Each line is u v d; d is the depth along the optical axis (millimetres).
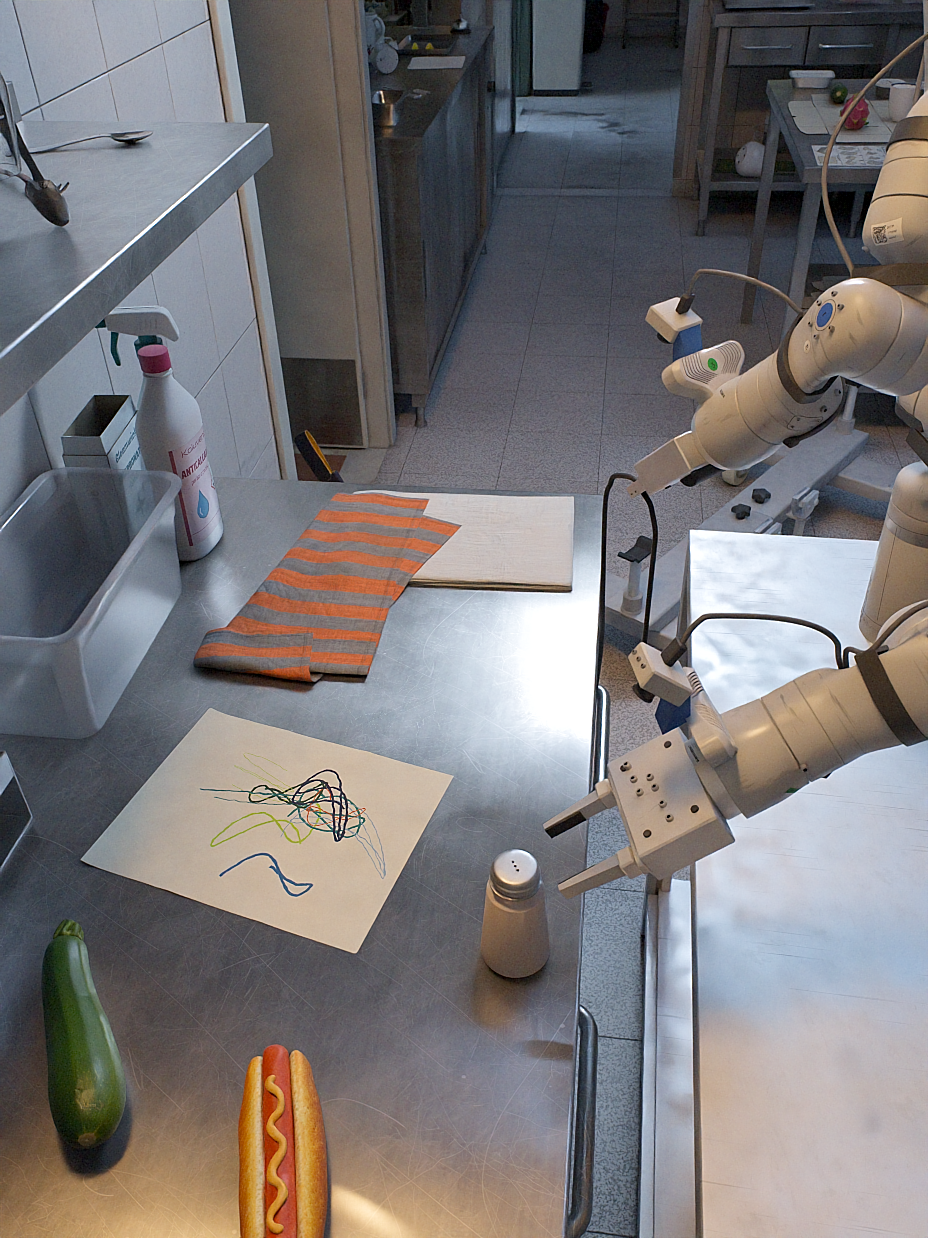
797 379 812
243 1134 721
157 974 864
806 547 1355
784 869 950
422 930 891
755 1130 766
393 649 1189
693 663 1179
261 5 2624
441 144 3367
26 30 1225
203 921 904
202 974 863
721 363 929
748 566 1325
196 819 995
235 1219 713
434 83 3452
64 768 1055
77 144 1102
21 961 878
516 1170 733
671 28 8924
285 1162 697
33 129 1158
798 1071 800
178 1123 766
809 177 2789
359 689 1137
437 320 3496
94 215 907
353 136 2807
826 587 1285
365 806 1002
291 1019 829
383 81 3497
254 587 1292
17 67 1211
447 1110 768
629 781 797
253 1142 709
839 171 2771
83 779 1042
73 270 799
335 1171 736
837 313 761
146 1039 819
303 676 1139
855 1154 751
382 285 3085
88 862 956
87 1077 739
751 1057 810
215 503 1348
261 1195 683
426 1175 732
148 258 881
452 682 1142
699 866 955
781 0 4339
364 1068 795
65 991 809
